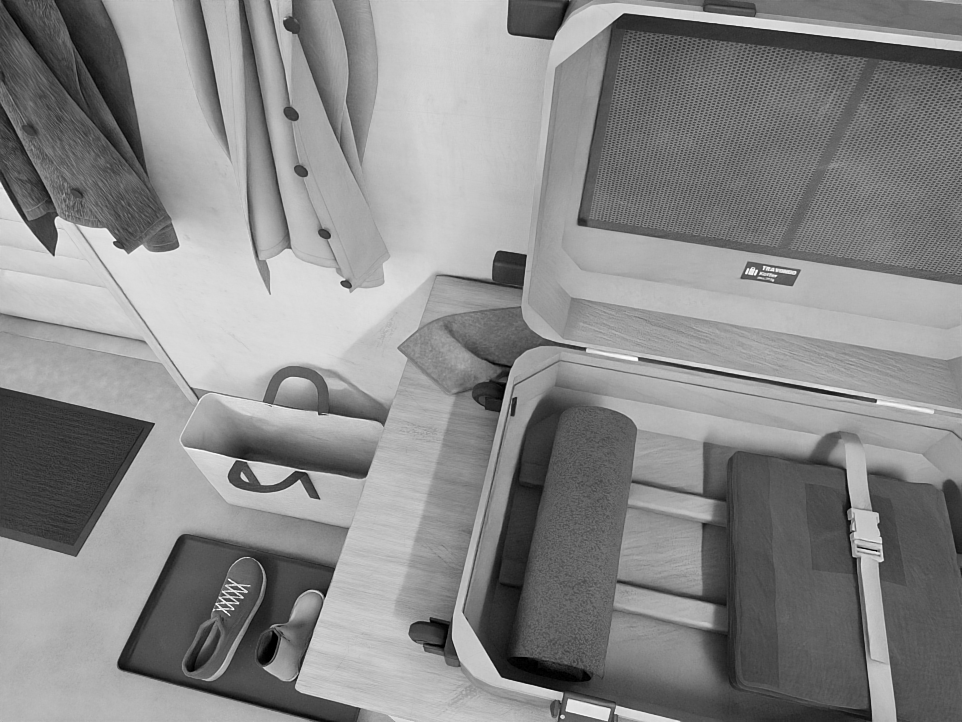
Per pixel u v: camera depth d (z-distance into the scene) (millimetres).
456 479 919
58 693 1466
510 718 751
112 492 1735
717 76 700
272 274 1268
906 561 781
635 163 795
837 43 652
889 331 886
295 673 1459
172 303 1440
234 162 797
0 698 1460
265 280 971
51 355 1990
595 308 925
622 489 801
